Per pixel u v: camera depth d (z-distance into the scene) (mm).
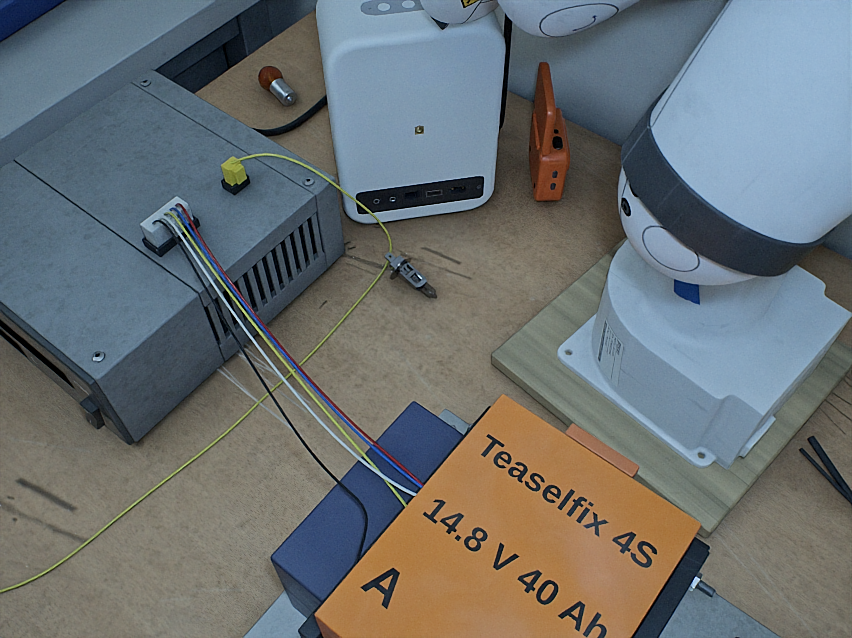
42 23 775
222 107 780
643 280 537
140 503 554
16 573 527
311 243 628
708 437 541
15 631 506
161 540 539
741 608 512
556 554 389
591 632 368
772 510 548
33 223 575
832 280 658
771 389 498
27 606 515
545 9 385
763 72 260
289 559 432
